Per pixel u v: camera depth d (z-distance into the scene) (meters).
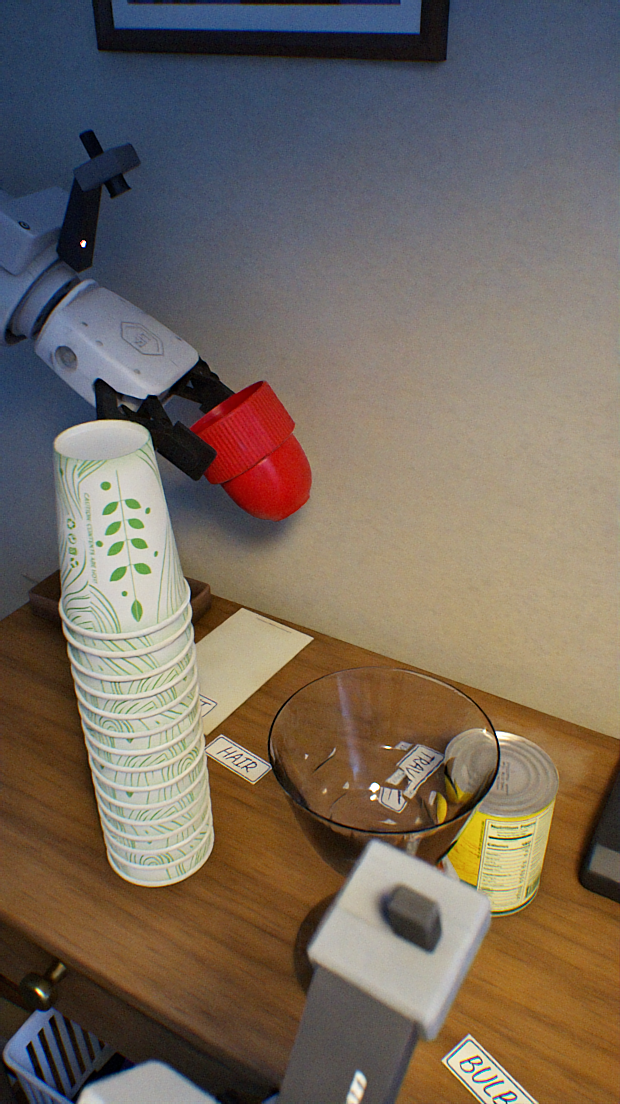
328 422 0.799
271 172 0.712
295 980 0.583
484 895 0.232
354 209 0.690
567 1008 0.566
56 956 0.684
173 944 0.606
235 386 0.835
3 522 1.139
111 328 0.698
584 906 0.627
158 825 0.615
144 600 0.518
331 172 0.686
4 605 1.233
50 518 1.083
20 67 0.790
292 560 0.904
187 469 0.698
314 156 0.687
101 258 0.846
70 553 0.507
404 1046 0.216
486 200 0.635
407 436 0.763
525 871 0.601
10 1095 1.060
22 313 0.695
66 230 0.672
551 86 0.579
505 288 0.658
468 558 0.790
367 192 0.678
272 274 0.757
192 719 0.594
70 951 0.604
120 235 0.821
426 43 0.594
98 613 0.517
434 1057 0.541
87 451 0.495
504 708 0.797
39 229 0.655
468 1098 0.521
